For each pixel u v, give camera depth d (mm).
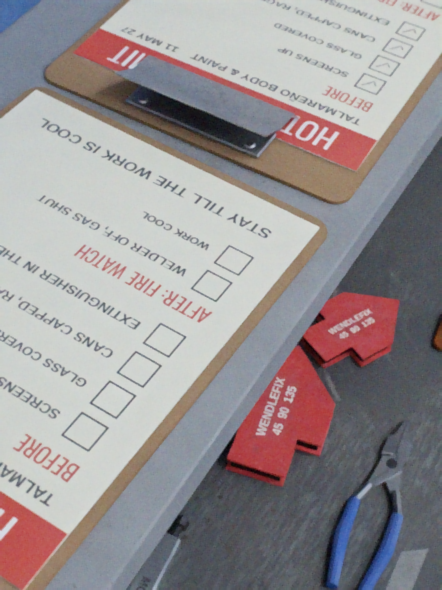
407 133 706
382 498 1017
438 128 722
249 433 1033
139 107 700
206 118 695
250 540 982
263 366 577
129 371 564
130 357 570
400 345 1137
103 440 536
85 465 527
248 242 628
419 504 1015
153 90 710
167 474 531
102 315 587
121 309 591
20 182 650
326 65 739
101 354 570
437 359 1127
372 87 727
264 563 968
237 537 983
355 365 1117
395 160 688
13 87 714
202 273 611
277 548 978
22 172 656
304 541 984
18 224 628
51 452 530
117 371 564
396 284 1192
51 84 718
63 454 530
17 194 643
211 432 548
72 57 733
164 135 691
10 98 707
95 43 741
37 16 765
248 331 588
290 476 1027
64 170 659
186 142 688
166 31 754
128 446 535
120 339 578
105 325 583
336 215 653
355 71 737
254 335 590
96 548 504
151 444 538
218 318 591
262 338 589
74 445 534
